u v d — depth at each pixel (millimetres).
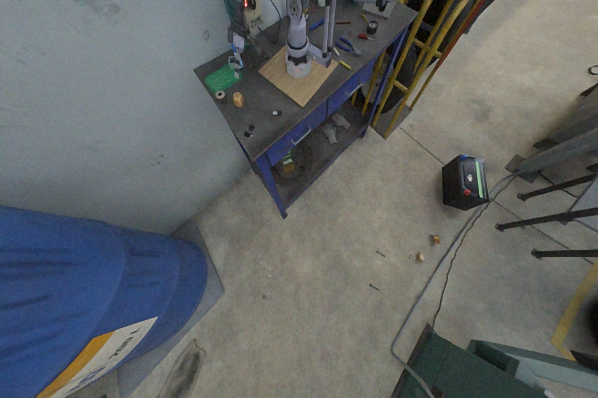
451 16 1042
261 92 834
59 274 648
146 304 883
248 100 815
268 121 768
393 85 1546
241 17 684
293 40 750
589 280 1338
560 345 1213
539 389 794
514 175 1513
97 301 720
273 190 1019
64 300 653
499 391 786
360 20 1030
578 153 1406
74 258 683
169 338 1172
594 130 1358
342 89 902
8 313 579
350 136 1589
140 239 925
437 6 2153
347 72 878
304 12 983
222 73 878
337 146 1550
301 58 810
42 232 660
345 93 936
